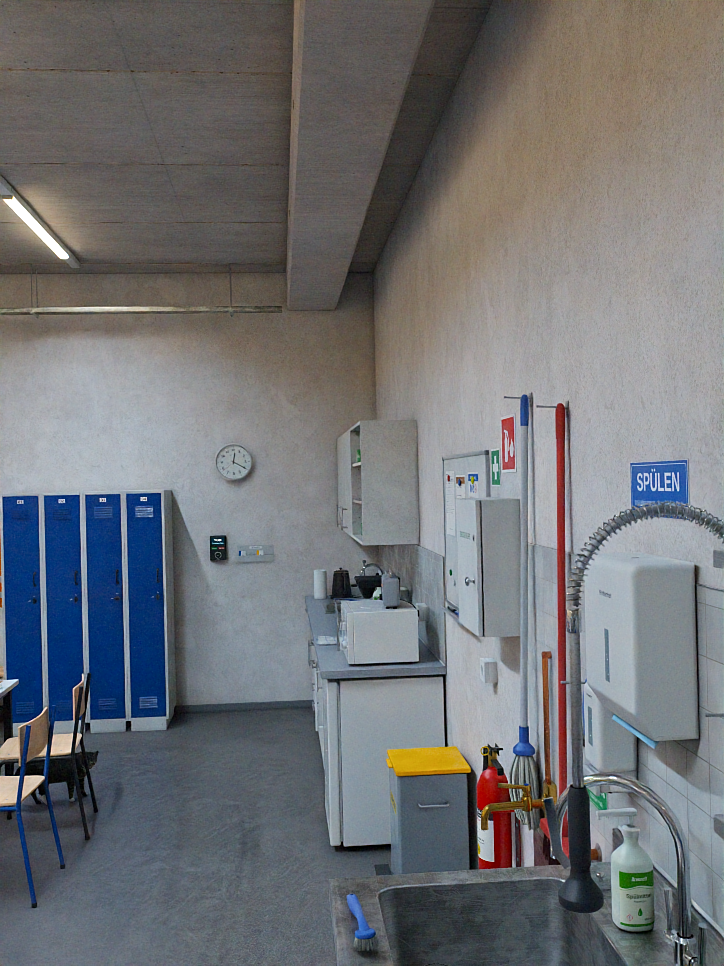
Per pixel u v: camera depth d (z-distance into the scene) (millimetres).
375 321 7529
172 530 7489
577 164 2448
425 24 2869
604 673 1933
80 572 6927
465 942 2144
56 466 7414
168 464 7488
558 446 2568
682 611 1779
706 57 1710
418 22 2845
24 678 6888
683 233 1824
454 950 2140
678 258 1849
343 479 6878
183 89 4017
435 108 4288
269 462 7557
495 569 3110
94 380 7442
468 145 3803
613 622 1873
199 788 5613
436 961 2136
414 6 2748
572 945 2094
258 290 7557
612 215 2204
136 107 4197
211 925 3866
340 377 7610
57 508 6913
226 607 7522
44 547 6907
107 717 6938
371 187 4438
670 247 1885
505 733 3400
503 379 3305
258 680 7541
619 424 2190
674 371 1880
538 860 2968
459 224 4025
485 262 3545
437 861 3906
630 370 2114
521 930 2156
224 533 7524
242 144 4685
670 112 1870
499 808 2751
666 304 1911
